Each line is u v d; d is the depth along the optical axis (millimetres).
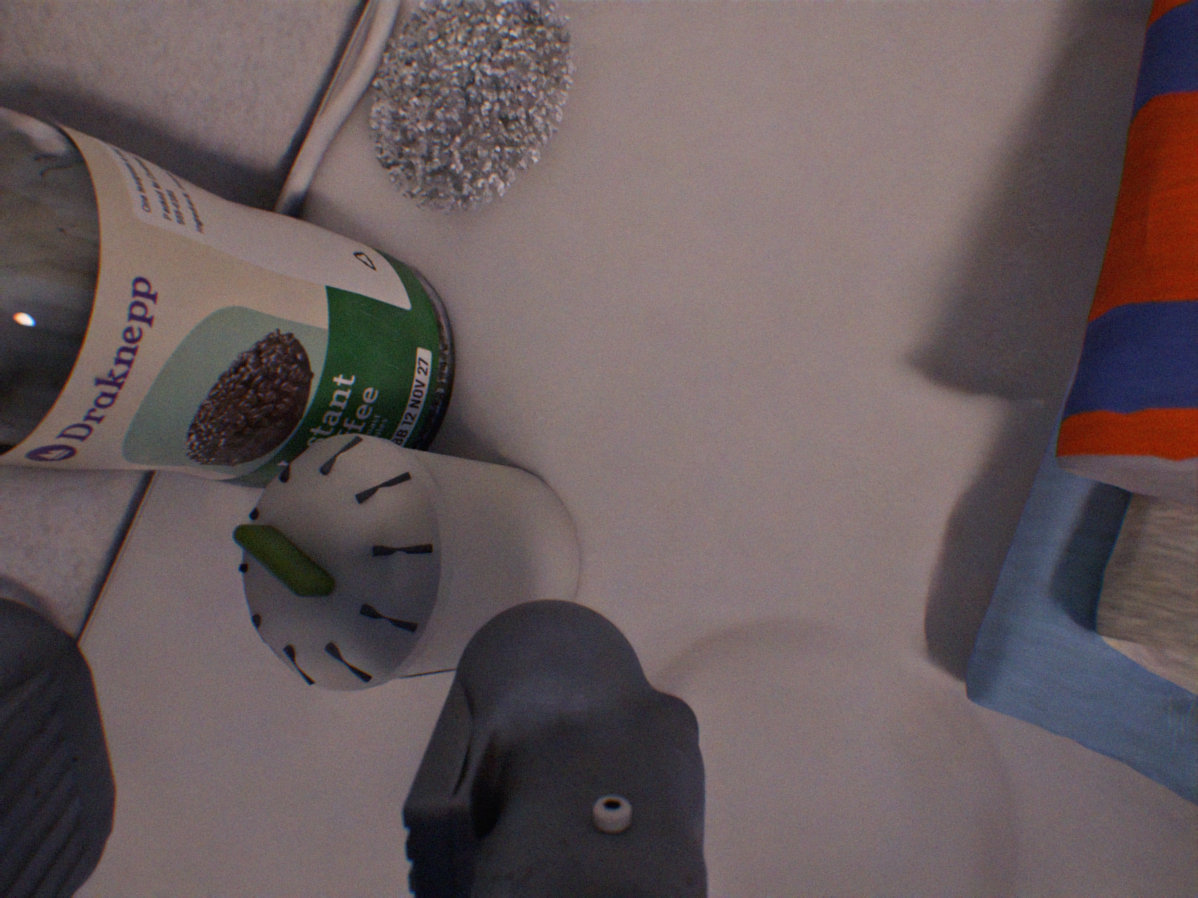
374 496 201
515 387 269
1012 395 206
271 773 299
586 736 139
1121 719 178
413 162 284
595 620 151
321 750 290
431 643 209
